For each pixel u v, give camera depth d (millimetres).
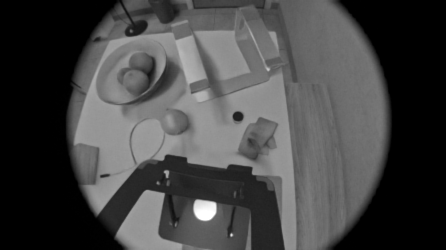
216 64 500
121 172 379
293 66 1299
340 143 702
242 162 394
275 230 193
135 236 332
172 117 361
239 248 321
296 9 1162
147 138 420
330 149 681
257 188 262
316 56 920
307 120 732
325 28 788
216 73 488
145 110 449
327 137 701
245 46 516
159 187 243
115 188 373
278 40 1498
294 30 1246
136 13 1687
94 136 424
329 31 753
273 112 439
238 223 340
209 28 1574
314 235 559
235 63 500
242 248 320
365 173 521
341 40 662
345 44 636
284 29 1485
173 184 373
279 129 422
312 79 987
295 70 1261
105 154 405
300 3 1071
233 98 457
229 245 323
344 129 676
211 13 1666
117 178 383
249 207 226
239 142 411
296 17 1180
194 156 401
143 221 346
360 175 550
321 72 873
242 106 447
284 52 1442
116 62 452
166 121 359
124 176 385
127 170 377
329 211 589
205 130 425
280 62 366
